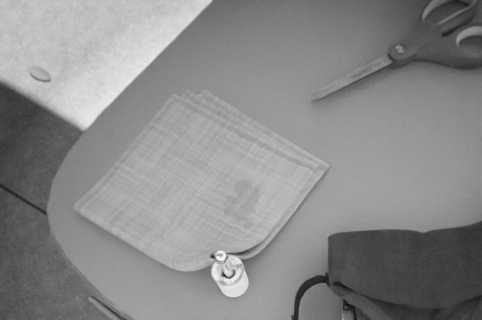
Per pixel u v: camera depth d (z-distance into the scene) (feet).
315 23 1.463
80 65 4.315
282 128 1.355
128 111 1.375
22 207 3.903
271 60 1.424
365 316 1.081
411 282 1.169
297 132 1.351
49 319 3.626
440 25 1.396
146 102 1.387
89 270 1.234
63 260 3.765
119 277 1.228
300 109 1.373
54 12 4.497
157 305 1.205
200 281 1.223
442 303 1.138
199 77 1.408
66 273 3.733
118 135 1.356
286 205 1.263
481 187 1.296
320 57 1.426
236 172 1.298
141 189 1.285
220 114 1.356
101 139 1.349
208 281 1.223
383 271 1.163
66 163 1.328
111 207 1.261
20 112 4.173
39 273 3.735
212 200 1.273
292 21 1.466
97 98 4.210
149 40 4.392
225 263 1.043
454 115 1.363
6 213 3.888
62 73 4.291
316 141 1.342
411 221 1.268
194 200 1.274
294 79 1.404
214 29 1.462
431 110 1.369
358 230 1.262
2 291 3.694
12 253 3.786
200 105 1.366
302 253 1.244
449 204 1.282
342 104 1.377
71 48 4.372
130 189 1.285
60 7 4.514
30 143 4.080
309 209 1.280
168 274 1.229
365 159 1.324
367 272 1.137
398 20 1.464
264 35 1.452
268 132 1.342
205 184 1.288
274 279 1.223
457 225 1.264
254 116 1.367
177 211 1.265
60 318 3.628
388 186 1.299
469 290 1.115
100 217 1.242
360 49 1.434
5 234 3.834
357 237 1.179
